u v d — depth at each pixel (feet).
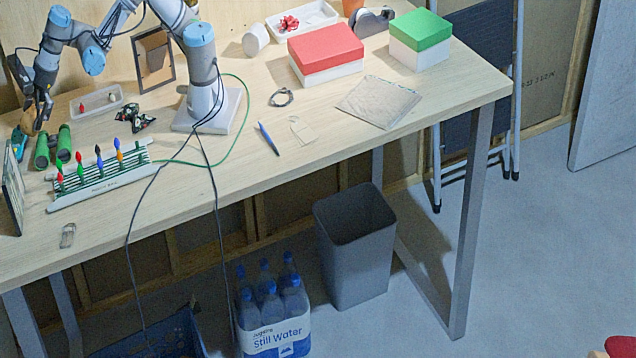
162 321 6.810
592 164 8.240
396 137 4.904
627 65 7.594
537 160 8.483
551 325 6.561
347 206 7.295
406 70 5.459
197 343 6.722
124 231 4.515
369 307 7.144
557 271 7.061
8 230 4.759
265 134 5.046
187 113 5.456
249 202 7.753
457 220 7.914
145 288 7.840
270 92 5.580
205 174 4.851
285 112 5.300
